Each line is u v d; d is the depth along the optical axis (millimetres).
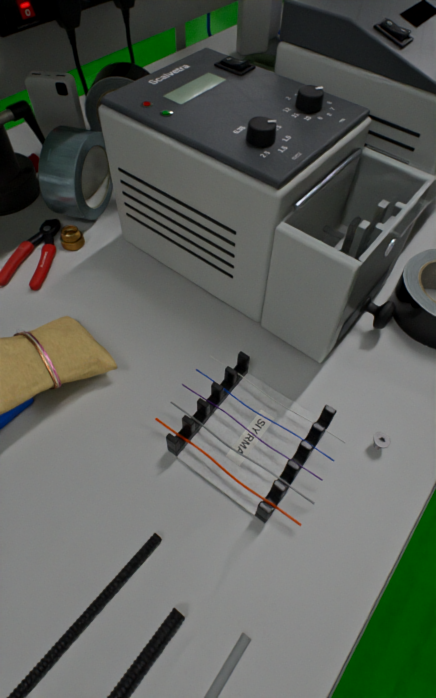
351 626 337
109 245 576
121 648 324
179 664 319
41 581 347
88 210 570
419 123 453
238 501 386
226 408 439
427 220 630
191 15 880
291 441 421
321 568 360
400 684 995
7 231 586
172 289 535
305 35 473
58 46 699
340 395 456
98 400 443
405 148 477
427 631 1058
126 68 628
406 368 479
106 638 327
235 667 319
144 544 360
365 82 461
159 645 317
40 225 595
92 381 456
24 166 616
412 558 1153
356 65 460
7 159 576
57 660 318
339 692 984
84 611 331
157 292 531
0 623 330
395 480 405
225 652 324
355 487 400
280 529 377
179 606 341
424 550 1166
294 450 415
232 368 471
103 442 417
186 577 353
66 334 436
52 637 326
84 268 550
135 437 422
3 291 524
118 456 410
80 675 313
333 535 375
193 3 868
